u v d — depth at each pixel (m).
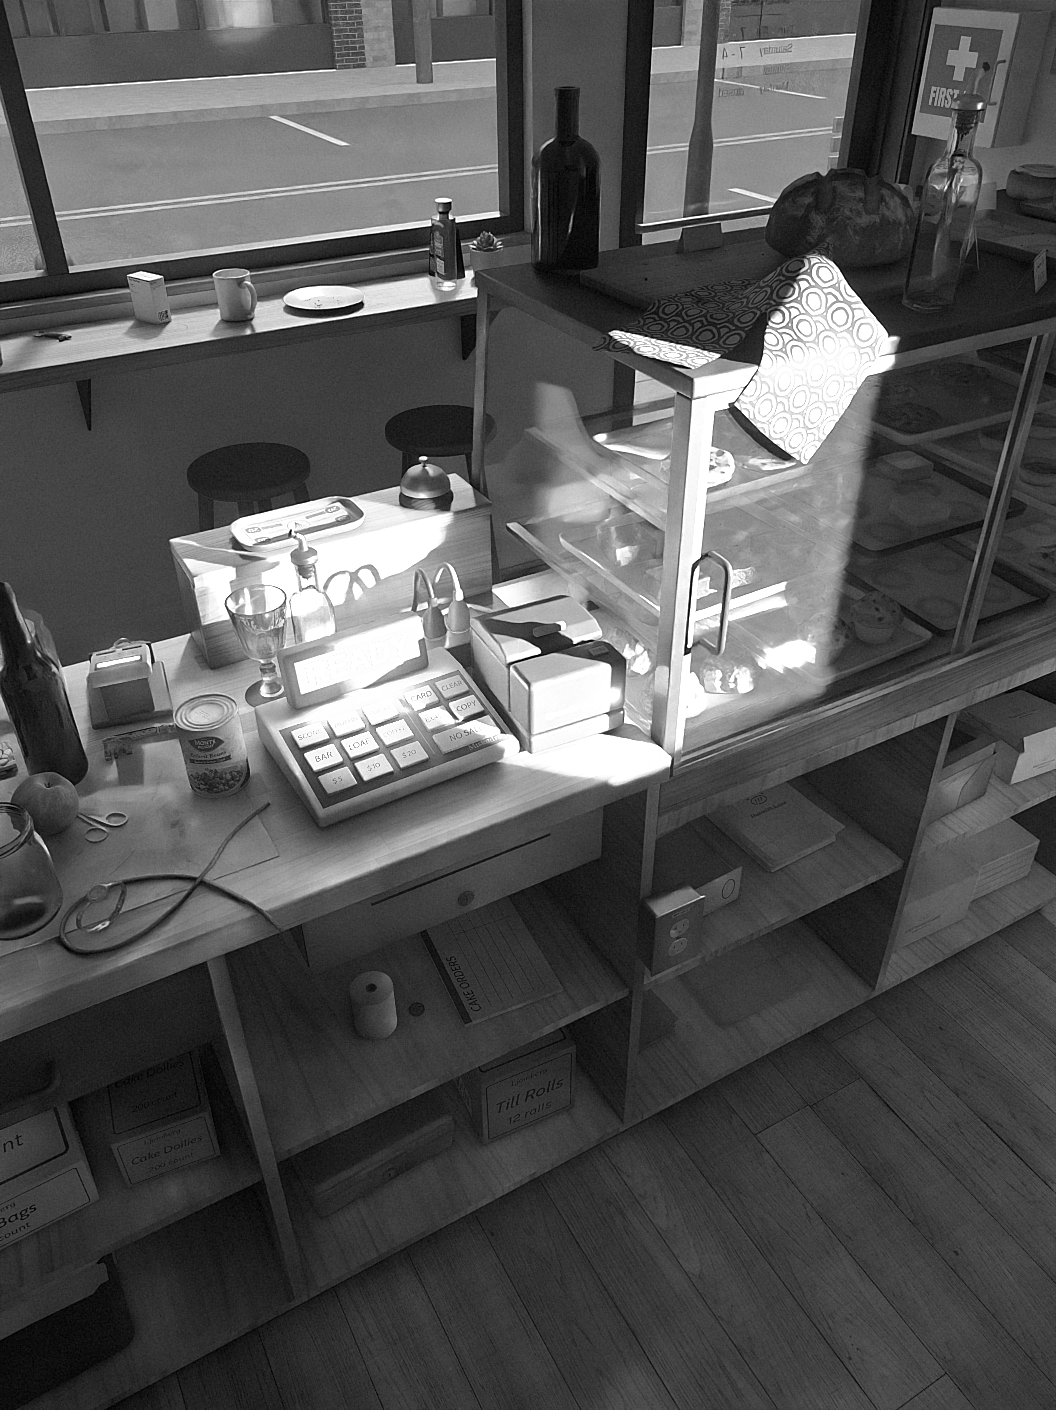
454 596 1.522
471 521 1.639
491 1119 1.791
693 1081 1.923
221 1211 1.736
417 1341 1.688
